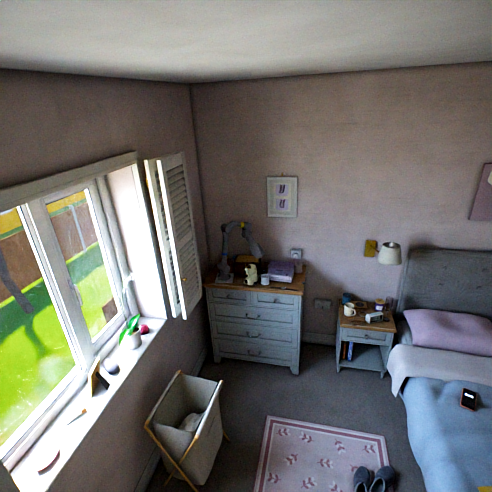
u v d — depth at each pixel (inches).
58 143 49.57
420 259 98.73
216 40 30.11
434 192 92.36
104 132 59.84
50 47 28.82
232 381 112.03
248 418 98.68
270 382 110.67
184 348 103.24
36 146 45.79
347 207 100.44
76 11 18.66
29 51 30.14
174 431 70.35
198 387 83.94
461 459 63.81
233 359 121.51
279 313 102.95
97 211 71.02
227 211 111.25
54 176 47.53
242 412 100.70
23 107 43.51
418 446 71.69
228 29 25.73
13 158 42.49
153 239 77.21
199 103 97.52
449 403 74.03
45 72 46.63
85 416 60.86
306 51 41.23
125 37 26.47
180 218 77.93
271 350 111.22
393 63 67.56
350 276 110.71
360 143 91.47
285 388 108.02
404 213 97.01
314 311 120.79
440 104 82.77
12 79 41.79
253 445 90.89
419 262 99.21
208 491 80.85
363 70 83.63
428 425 70.56
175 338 95.97
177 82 87.45
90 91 55.73
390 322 101.83
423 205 94.66
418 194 93.66
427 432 70.06
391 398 102.08
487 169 85.61
